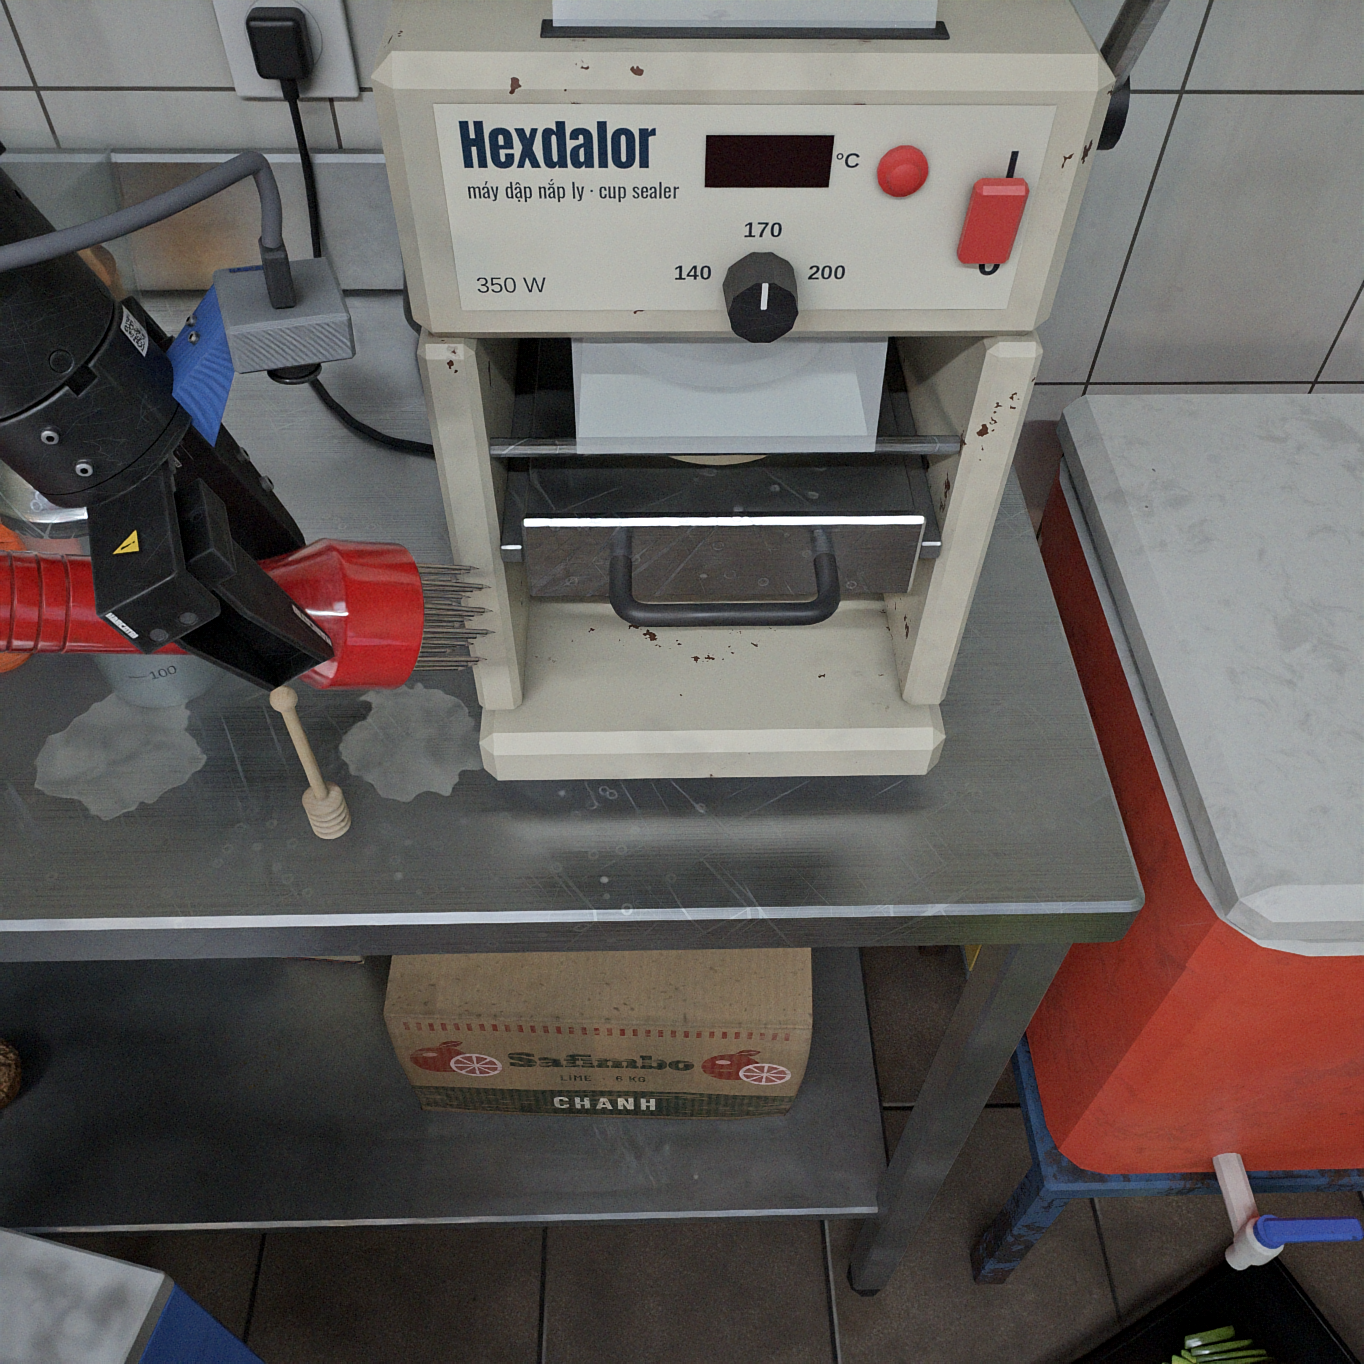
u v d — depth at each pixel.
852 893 0.623
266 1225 1.112
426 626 0.504
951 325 0.459
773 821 0.651
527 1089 1.125
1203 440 0.891
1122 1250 1.320
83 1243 1.308
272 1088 1.190
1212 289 0.996
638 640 0.664
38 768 0.665
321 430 0.851
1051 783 0.669
